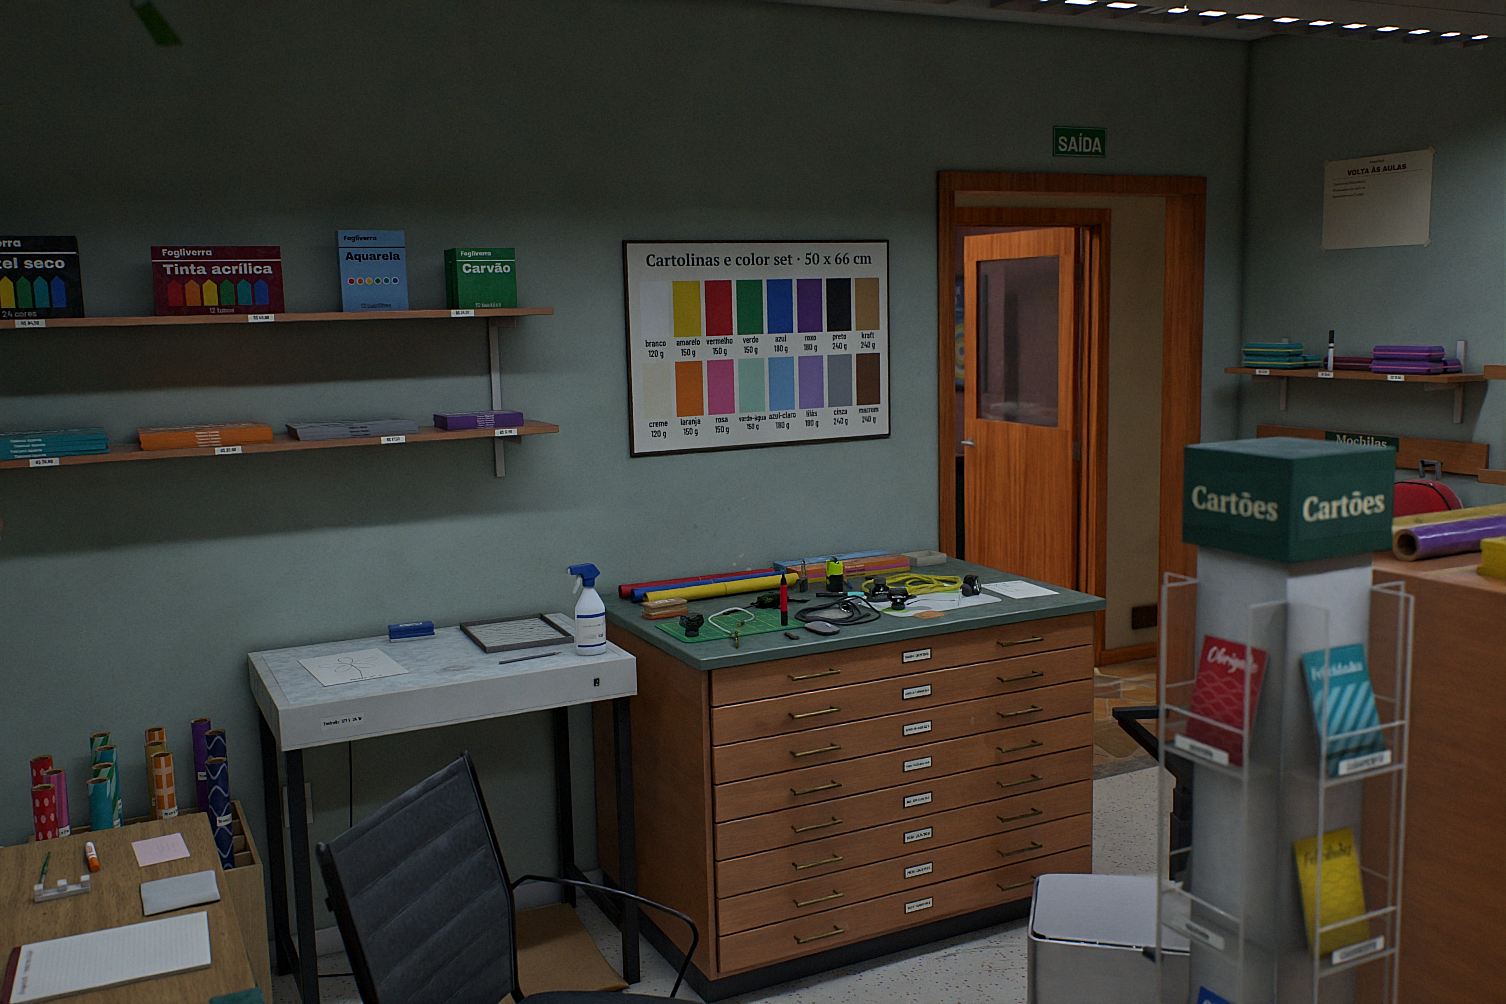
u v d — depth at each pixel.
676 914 2.593
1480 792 1.838
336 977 3.732
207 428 3.409
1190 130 4.931
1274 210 4.965
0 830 3.467
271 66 3.538
